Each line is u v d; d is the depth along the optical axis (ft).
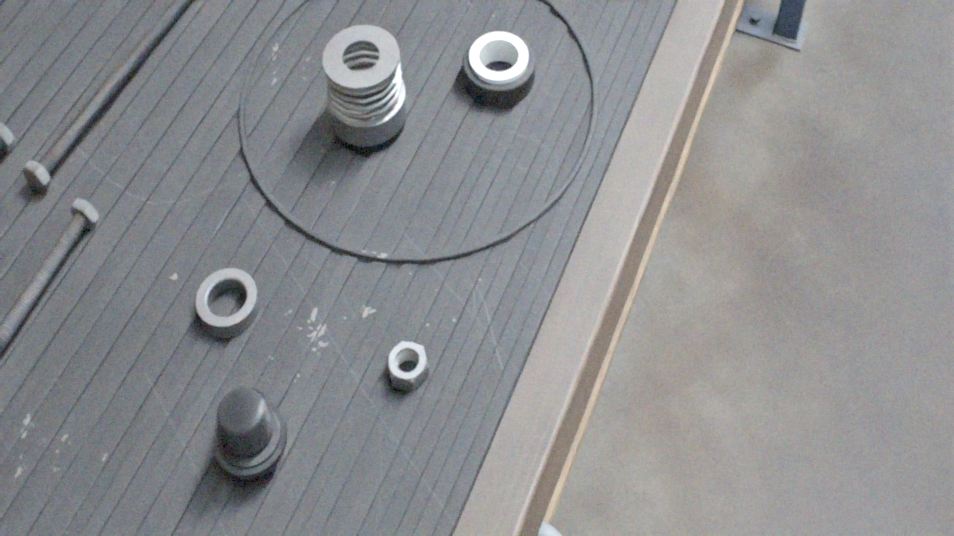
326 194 1.355
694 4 1.543
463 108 1.426
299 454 1.169
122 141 1.414
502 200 1.342
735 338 4.801
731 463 4.480
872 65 5.667
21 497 1.150
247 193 1.365
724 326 4.836
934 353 4.726
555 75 1.457
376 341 1.238
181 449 1.172
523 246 1.303
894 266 4.980
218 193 1.366
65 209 1.356
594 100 1.420
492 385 1.203
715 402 4.634
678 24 1.522
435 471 1.153
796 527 4.319
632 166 1.387
